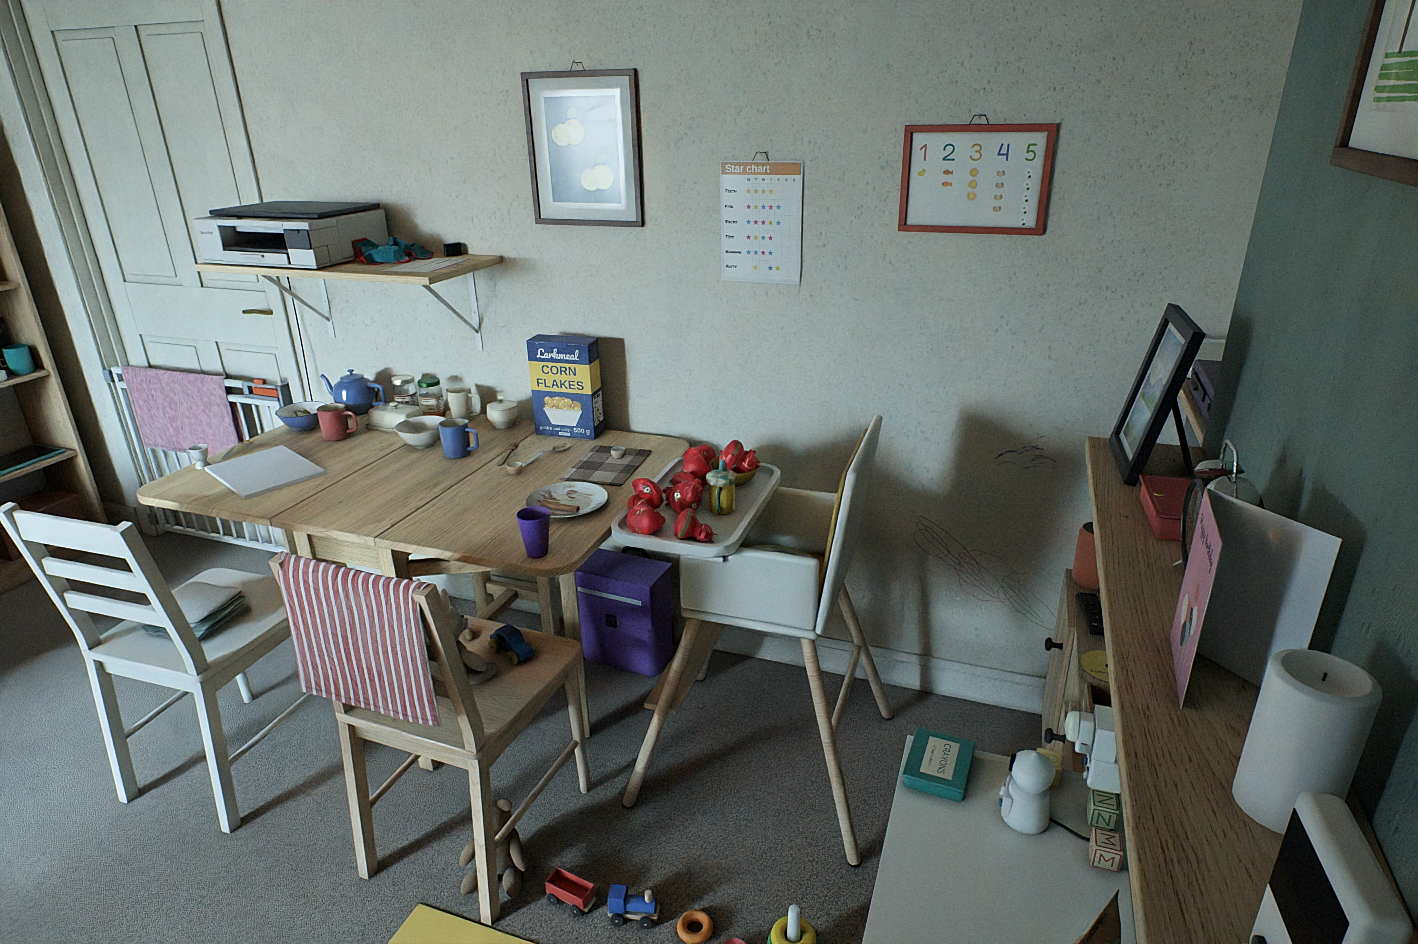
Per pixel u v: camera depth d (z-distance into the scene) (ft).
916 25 6.277
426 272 7.467
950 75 6.325
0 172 10.162
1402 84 2.123
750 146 7.023
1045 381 6.926
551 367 7.995
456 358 8.885
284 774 7.524
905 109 6.517
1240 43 5.666
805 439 7.861
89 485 11.277
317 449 8.101
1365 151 2.271
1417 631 1.762
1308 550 2.095
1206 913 1.657
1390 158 2.085
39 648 9.371
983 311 6.885
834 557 5.908
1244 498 2.459
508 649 6.538
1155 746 2.081
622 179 7.488
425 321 8.841
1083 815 4.321
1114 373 6.722
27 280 10.730
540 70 7.393
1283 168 3.148
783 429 7.900
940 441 7.424
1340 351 2.372
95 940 6.051
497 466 7.629
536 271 8.163
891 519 7.870
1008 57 6.153
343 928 6.101
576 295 8.113
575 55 7.237
